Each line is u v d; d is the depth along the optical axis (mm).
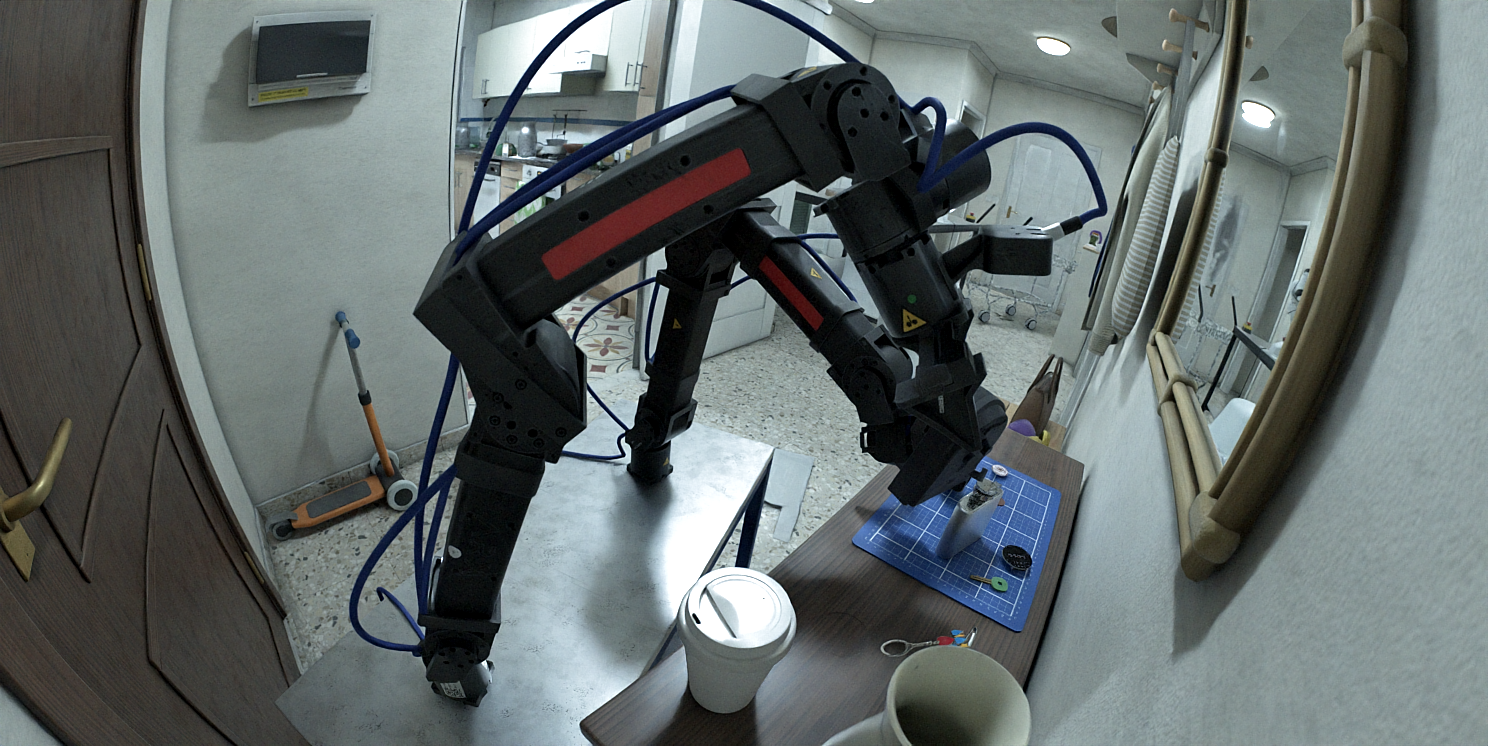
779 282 536
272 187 967
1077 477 814
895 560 589
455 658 353
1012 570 589
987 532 653
